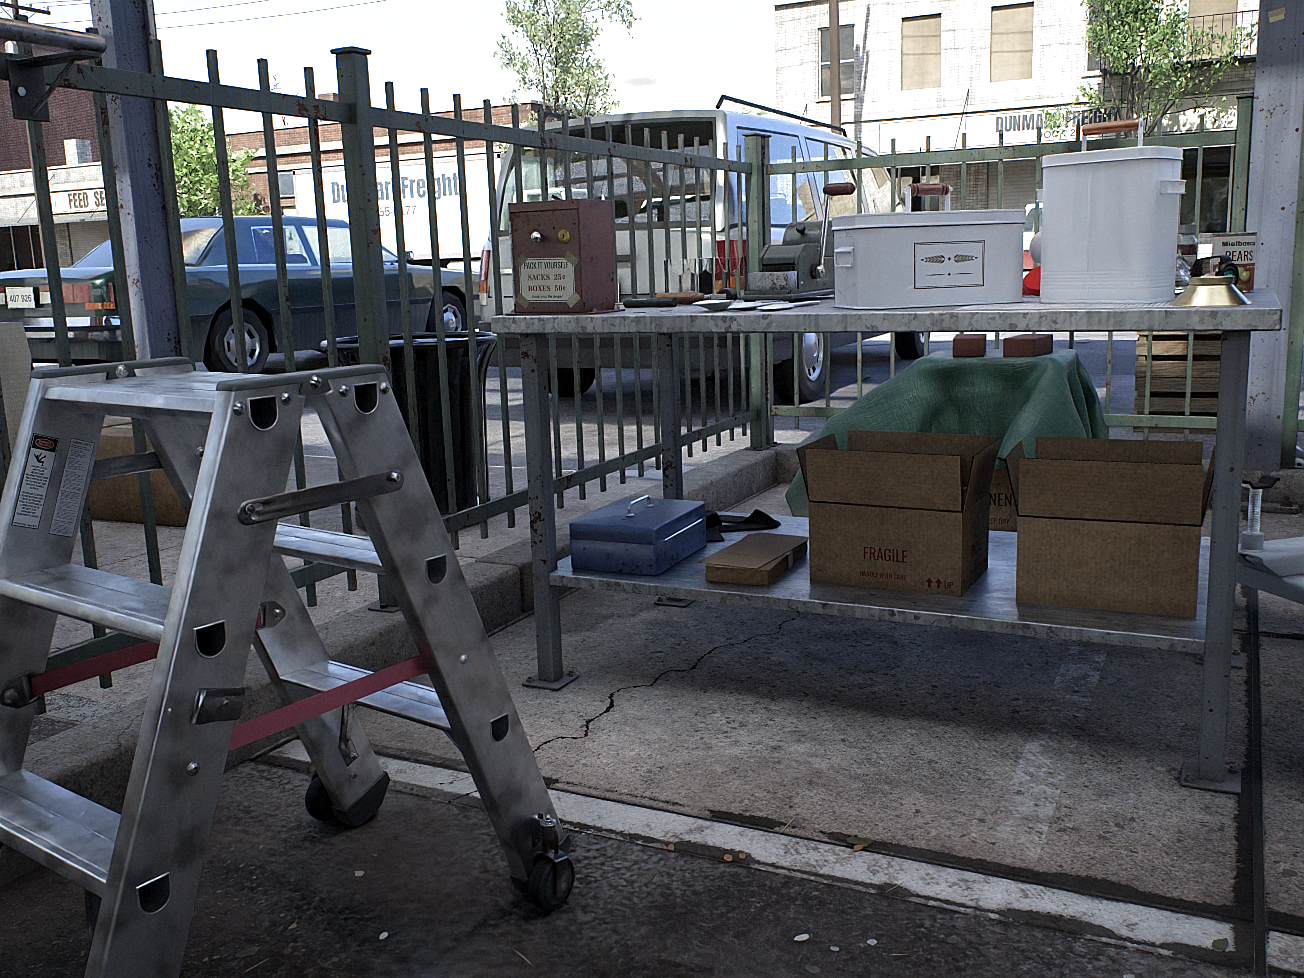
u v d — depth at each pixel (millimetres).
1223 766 1923
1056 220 2038
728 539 2690
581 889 1682
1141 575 2043
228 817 1943
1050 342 3662
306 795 1890
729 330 2126
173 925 1196
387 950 1549
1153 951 1493
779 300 2632
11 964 1547
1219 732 1916
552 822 1610
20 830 1287
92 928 1211
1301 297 3775
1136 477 2004
